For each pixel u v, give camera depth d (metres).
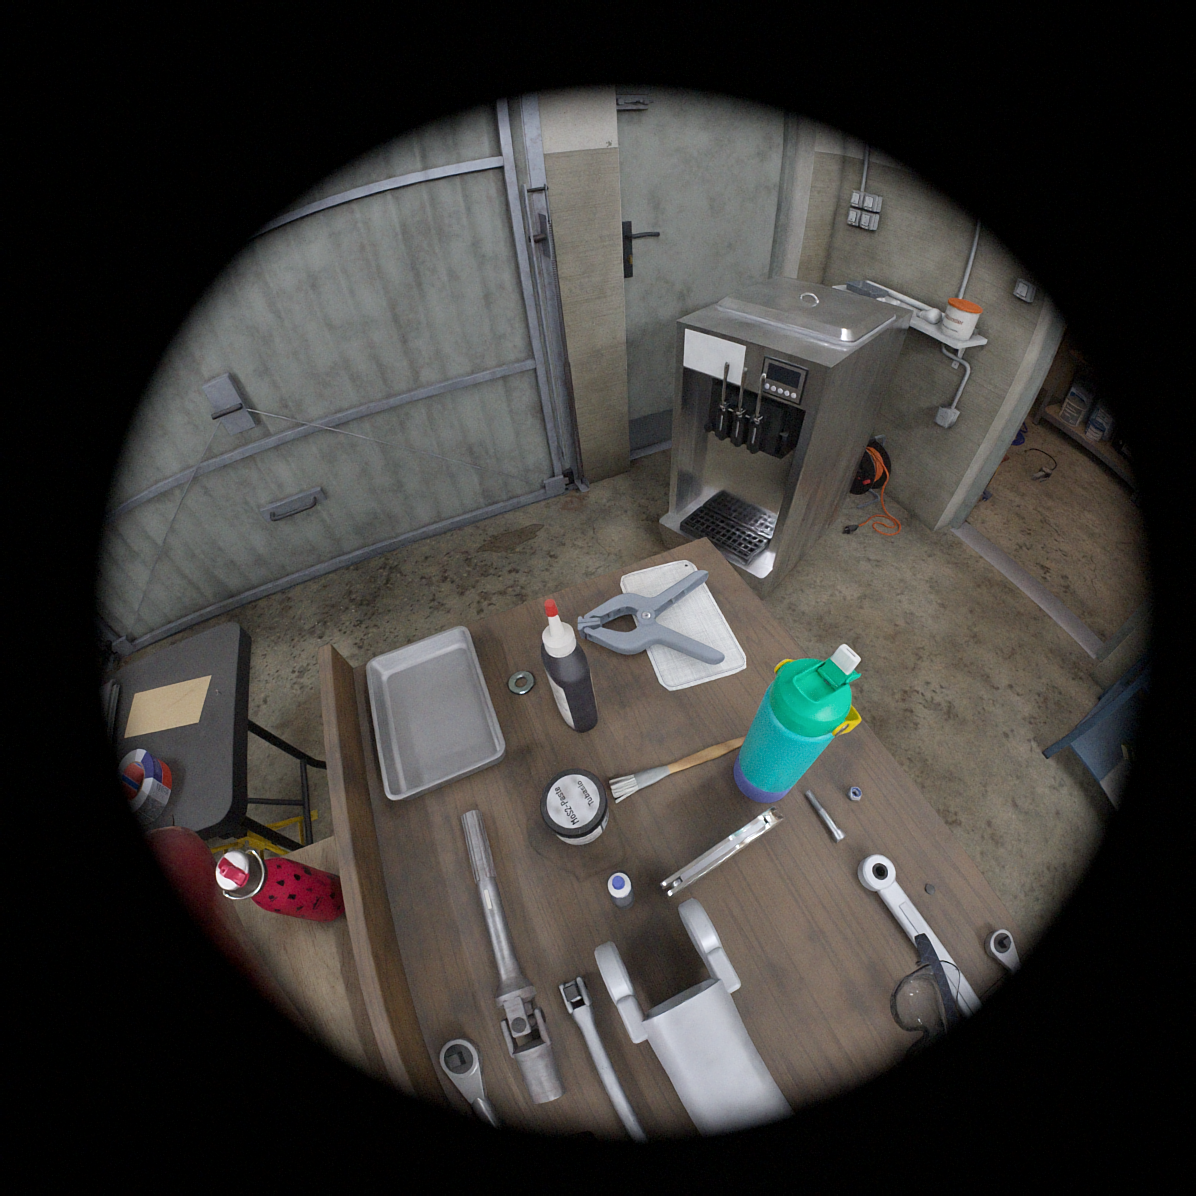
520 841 0.530
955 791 1.354
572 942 0.463
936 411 1.825
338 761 0.523
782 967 0.438
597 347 1.880
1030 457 2.466
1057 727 1.452
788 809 0.540
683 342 1.350
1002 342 1.448
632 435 2.466
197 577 1.780
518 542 2.132
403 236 1.306
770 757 0.446
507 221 1.411
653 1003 0.425
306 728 1.578
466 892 0.495
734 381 1.318
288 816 1.381
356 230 1.236
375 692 0.629
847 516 2.160
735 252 1.950
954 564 1.948
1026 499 2.222
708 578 0.773
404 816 0.550
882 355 1.373
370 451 1.783
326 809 1.398
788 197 1.803
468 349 1.670
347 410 1.615
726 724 0.611
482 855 0.498
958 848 0.496
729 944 0.455
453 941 0.464
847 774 0.562
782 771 0.455
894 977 0.421
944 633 1.726
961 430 1.754
